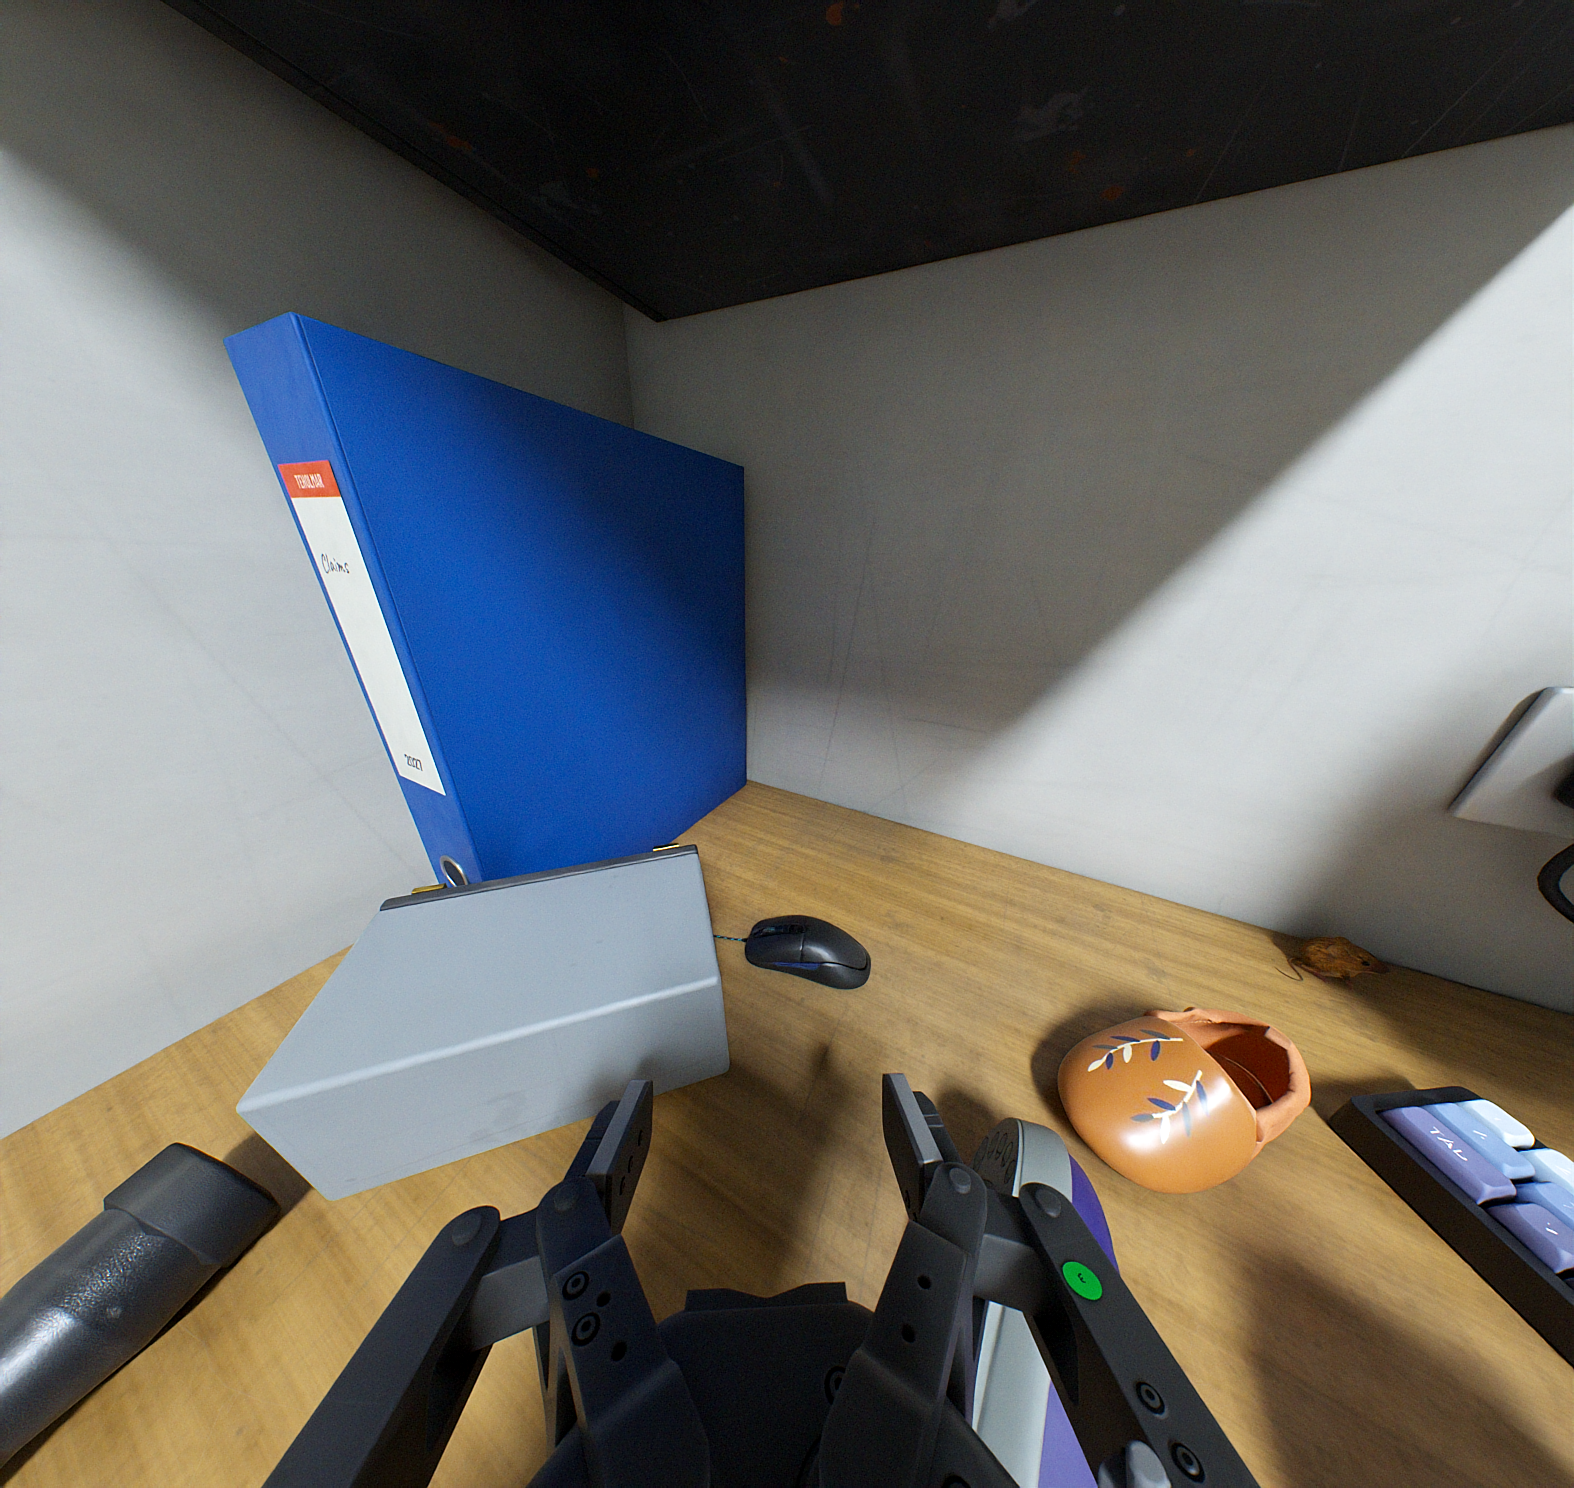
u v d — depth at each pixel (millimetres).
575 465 246
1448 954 301
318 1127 144
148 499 207
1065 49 166
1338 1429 140
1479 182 199
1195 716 316
